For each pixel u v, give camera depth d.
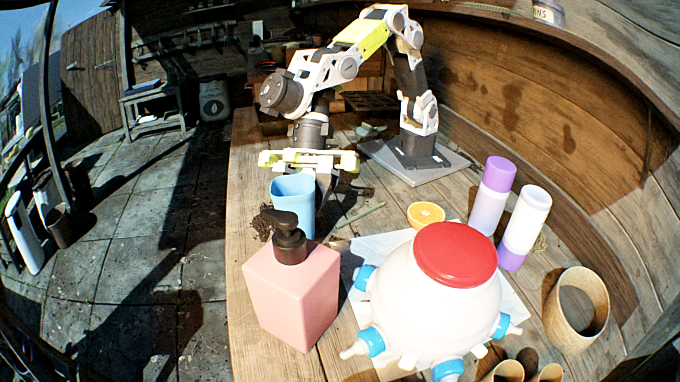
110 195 1.990
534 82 0.540
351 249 0.497
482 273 0.276
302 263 0.296
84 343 0.855
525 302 0.377
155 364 0.928
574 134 0.448
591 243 0.393
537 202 0.362
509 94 0.637
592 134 0.391
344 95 1.098
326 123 0.468
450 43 0.826
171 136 2.985
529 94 0.566
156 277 1.362
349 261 0.474
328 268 0.301
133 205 1.890
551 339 0.296
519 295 0.392
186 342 1.067
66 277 1.186
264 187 0.654
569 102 0.443
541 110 0.539
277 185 0.454
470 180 0.696
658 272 0.128
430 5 0.598
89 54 2.465
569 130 0.462
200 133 3.001
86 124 2.931
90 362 0.773
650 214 0.202
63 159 2.668
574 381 0.205
